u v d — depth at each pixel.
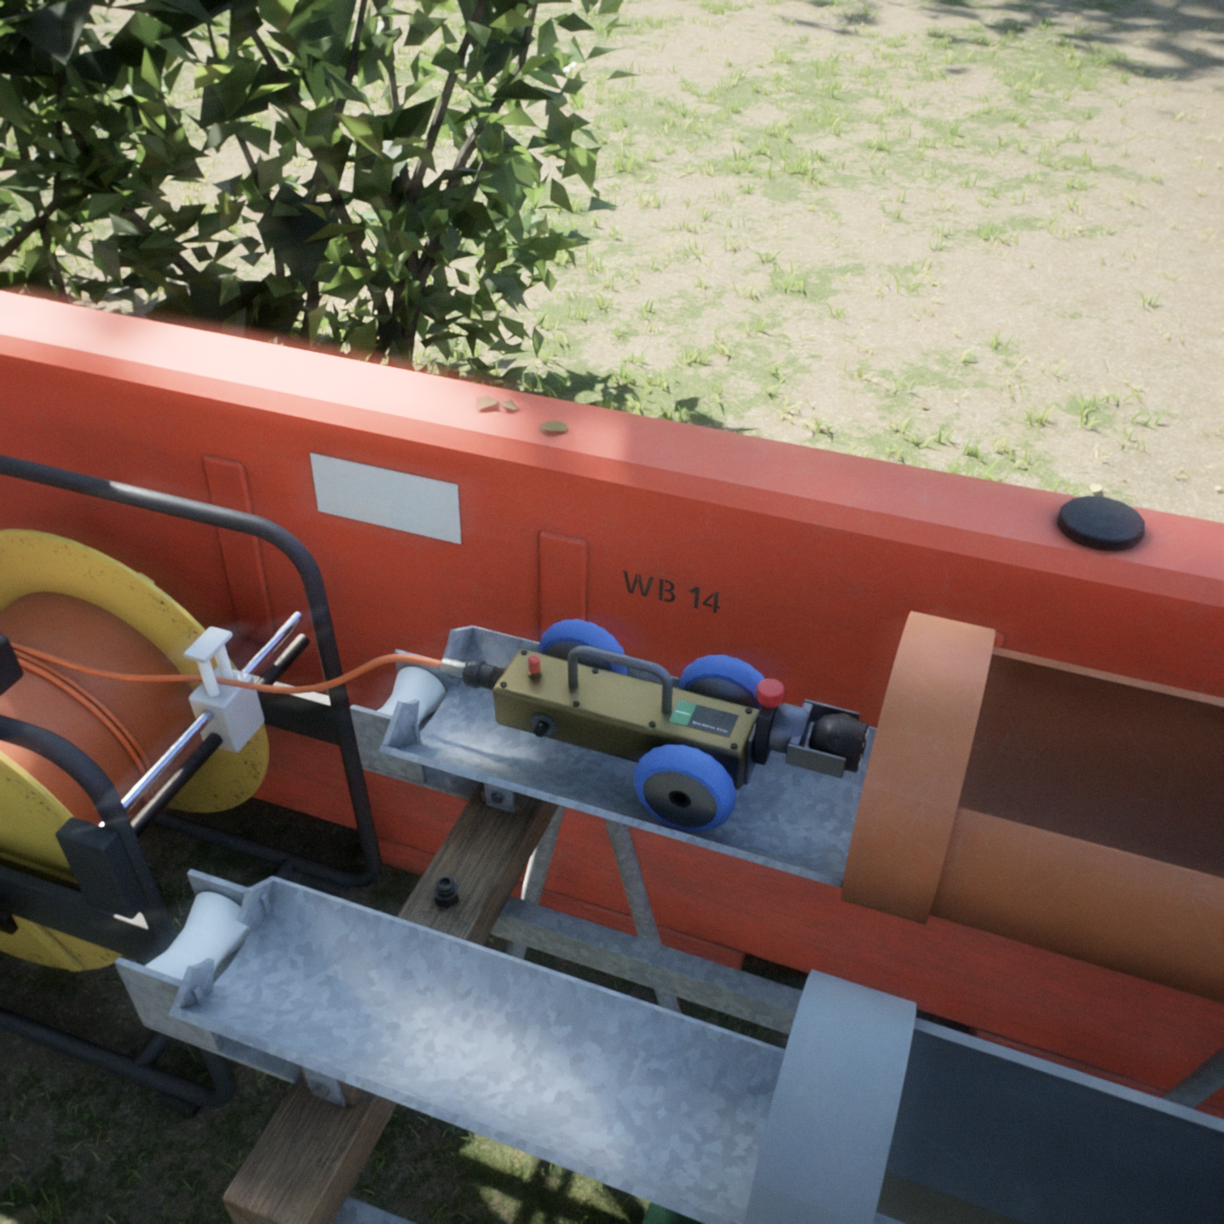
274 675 1.478
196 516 1.447
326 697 1.605
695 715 1.081
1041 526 1.317
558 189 2.757
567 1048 0.893
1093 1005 1.522
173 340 1.680
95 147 2.172
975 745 1.109
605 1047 0.890
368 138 1.990
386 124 2.586
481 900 1.075
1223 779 1.043
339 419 1.539
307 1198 0.875
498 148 2.530
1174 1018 1.493
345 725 1.608
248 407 1.579
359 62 1.907
